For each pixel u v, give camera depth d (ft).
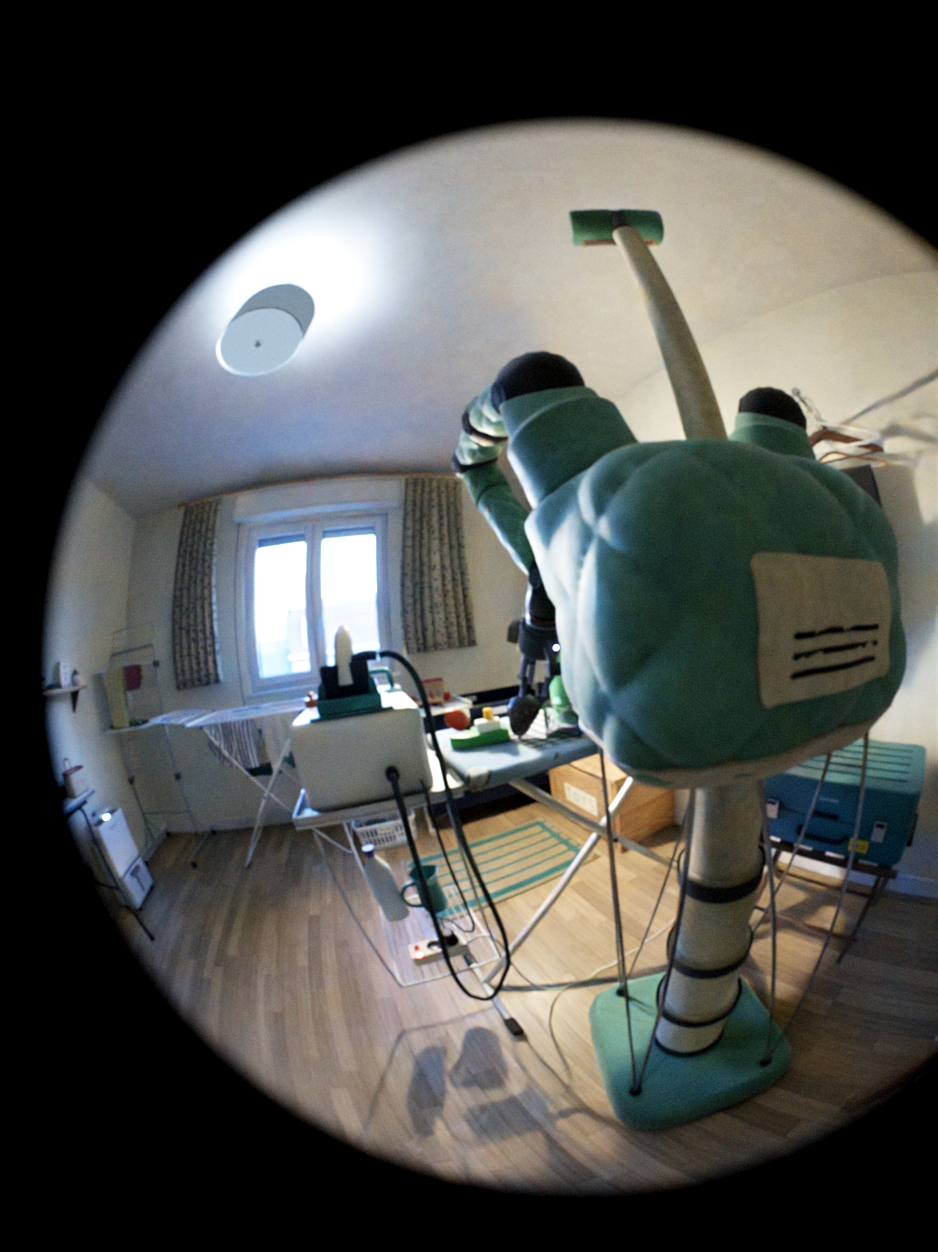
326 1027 1.277
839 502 0.707
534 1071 1.427
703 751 0.688
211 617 4.506
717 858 1.188
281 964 1.890
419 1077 1.087
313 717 1.476
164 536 3.451
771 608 0.641
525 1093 1.135
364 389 3.879
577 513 0.873
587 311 3.216
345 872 4.442
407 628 7.384
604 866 4.999
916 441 1.995
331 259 1.012
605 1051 1.426
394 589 7.587
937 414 1.592
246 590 5.480
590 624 0.786
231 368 1.242
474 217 1.206
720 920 1.166
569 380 1.058
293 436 4.204
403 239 1.223
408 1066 1.191
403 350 3.303
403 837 5.909
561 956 3.117
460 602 8.013
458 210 1.030
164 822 3.145
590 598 0.775
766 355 3.154
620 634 0.716
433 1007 2.121
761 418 1.208
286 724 4.659
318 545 6.516
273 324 1.106
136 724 2.308
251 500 4.859
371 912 3.579
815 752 0.797
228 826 4.618
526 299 2.850
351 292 1.736
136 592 2.966
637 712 0.724
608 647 0.746
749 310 2.822
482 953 3.127
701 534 0.633
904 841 1.685
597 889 4.427
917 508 2.279
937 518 2.092
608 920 3.729
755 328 3.067
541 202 1.130
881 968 1.516
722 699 0.656
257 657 5.695
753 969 2.382
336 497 6.198
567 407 0.979
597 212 0.863
